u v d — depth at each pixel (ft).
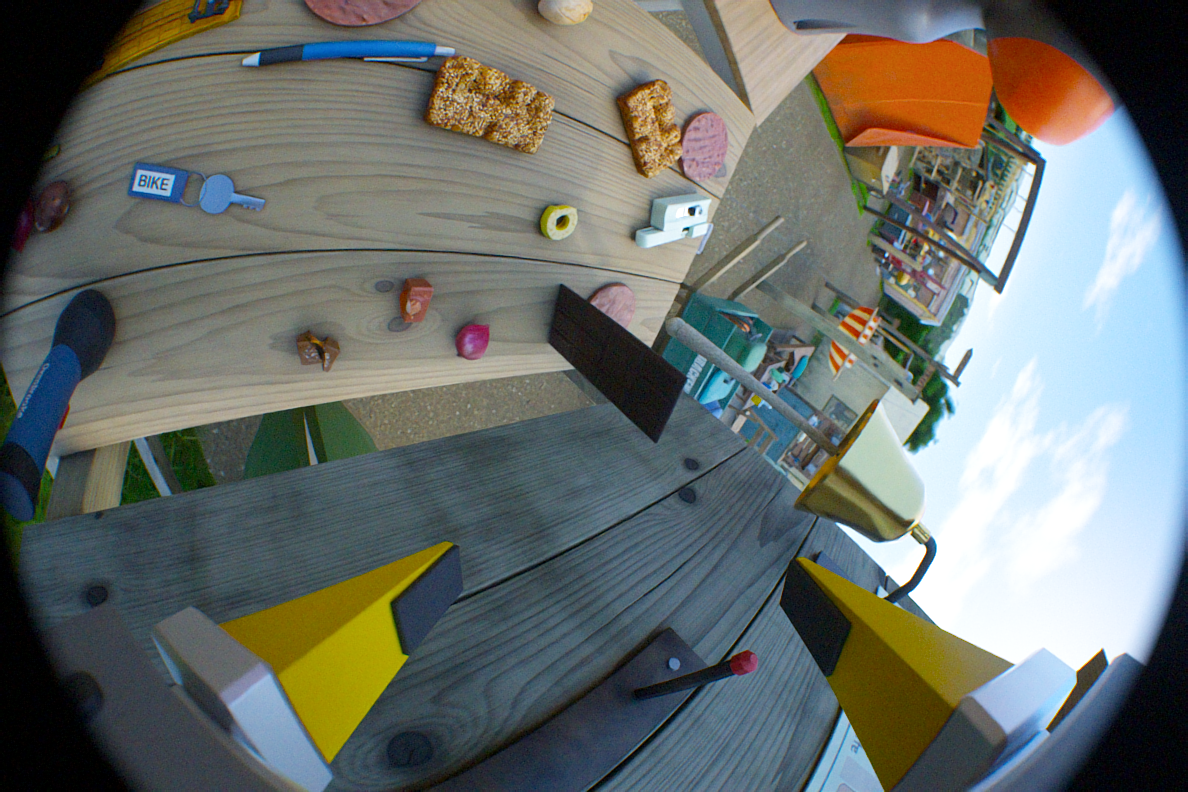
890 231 15.922
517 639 0.586
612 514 0.940
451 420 5.476
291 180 0.498
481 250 0.951
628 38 0.705
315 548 0.547
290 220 0.551
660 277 1.551
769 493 1.274
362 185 0.622
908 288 27.009
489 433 1.015
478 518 0.780
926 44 2.424
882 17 0.546
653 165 1.046
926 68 3.058
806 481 20.815
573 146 0.893
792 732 0.527
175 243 0.361
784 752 0.483
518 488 0.897
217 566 0.395
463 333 1.039
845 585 0.213
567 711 0.481
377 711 0.375
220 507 0.479
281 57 0.285
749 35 0.899
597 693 0.524
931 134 5.155
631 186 1.121
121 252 0.249
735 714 0.556
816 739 0.511
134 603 0.213
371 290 0.804
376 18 0.352
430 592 0.242
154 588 0.267
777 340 14.027
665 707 0.529
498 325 1.167
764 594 0.864
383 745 0.333
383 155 0.607
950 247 26.783
